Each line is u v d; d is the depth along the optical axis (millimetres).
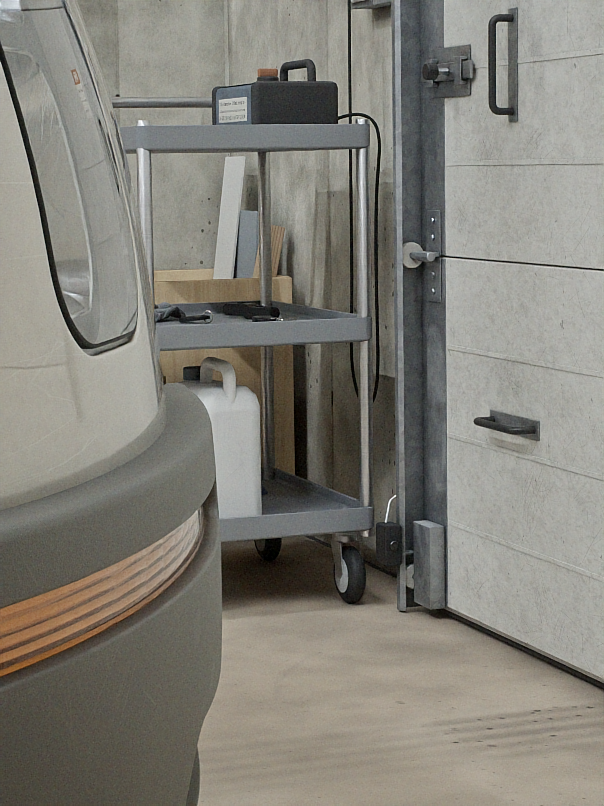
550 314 3078
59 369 847
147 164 3401
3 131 813
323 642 3340
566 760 2661
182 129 3411
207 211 4685
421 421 3551
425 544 3483
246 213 4400
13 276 808
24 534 771
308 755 2700
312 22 4140
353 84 3954
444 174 3403
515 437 3209
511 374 3211
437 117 3416
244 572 3926
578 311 2995
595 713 2885
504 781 2574
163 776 927
